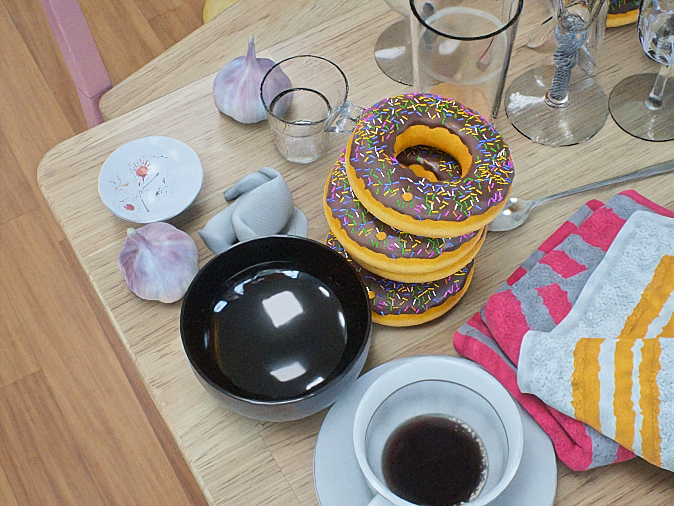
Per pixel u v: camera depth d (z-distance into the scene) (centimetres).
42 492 148.9
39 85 185.3
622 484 69.9
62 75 186.2
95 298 163.9
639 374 65.1
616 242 75.3
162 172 81.7
